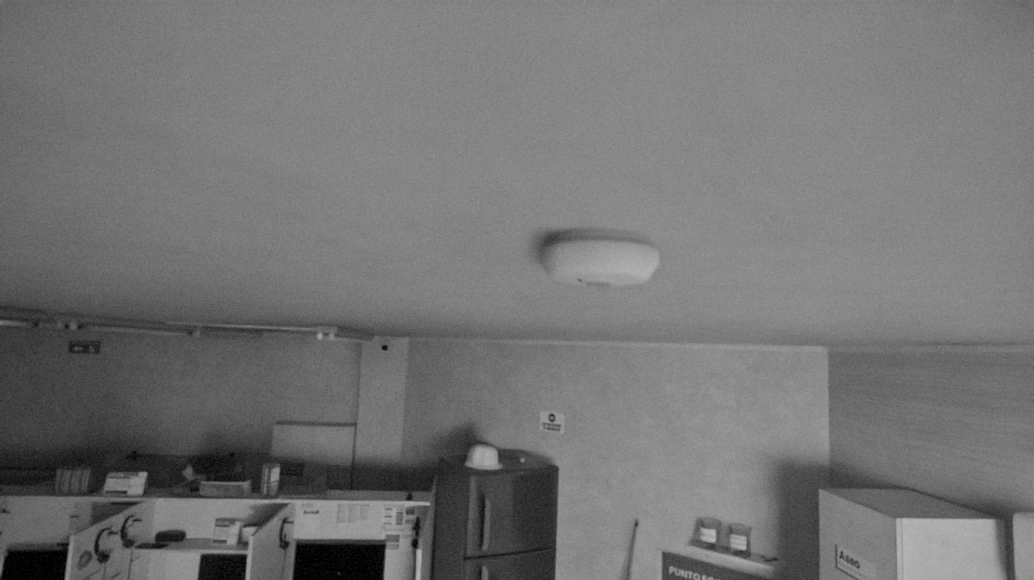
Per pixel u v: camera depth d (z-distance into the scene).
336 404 5.622
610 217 0.443
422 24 0.190
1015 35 0.183
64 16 0.194
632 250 0.477
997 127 0.252
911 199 0.365
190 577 3.517
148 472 5.390
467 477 3.659
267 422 5.541
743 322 1.571
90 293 1.449
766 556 3.386
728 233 0.483
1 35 0.208
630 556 3.822
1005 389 2.210
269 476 3.560
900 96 0.227
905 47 0.192
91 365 5.429
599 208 0.418
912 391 2.670
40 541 3.453
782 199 0.376
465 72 0.221
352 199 0.420
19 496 3.366
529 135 0.283
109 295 1.493
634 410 4.012
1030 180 0.320
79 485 3.443
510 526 3.717
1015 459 2.156
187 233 0.579
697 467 3.702
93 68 0.230
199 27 0.197
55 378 5.386
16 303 2.080
